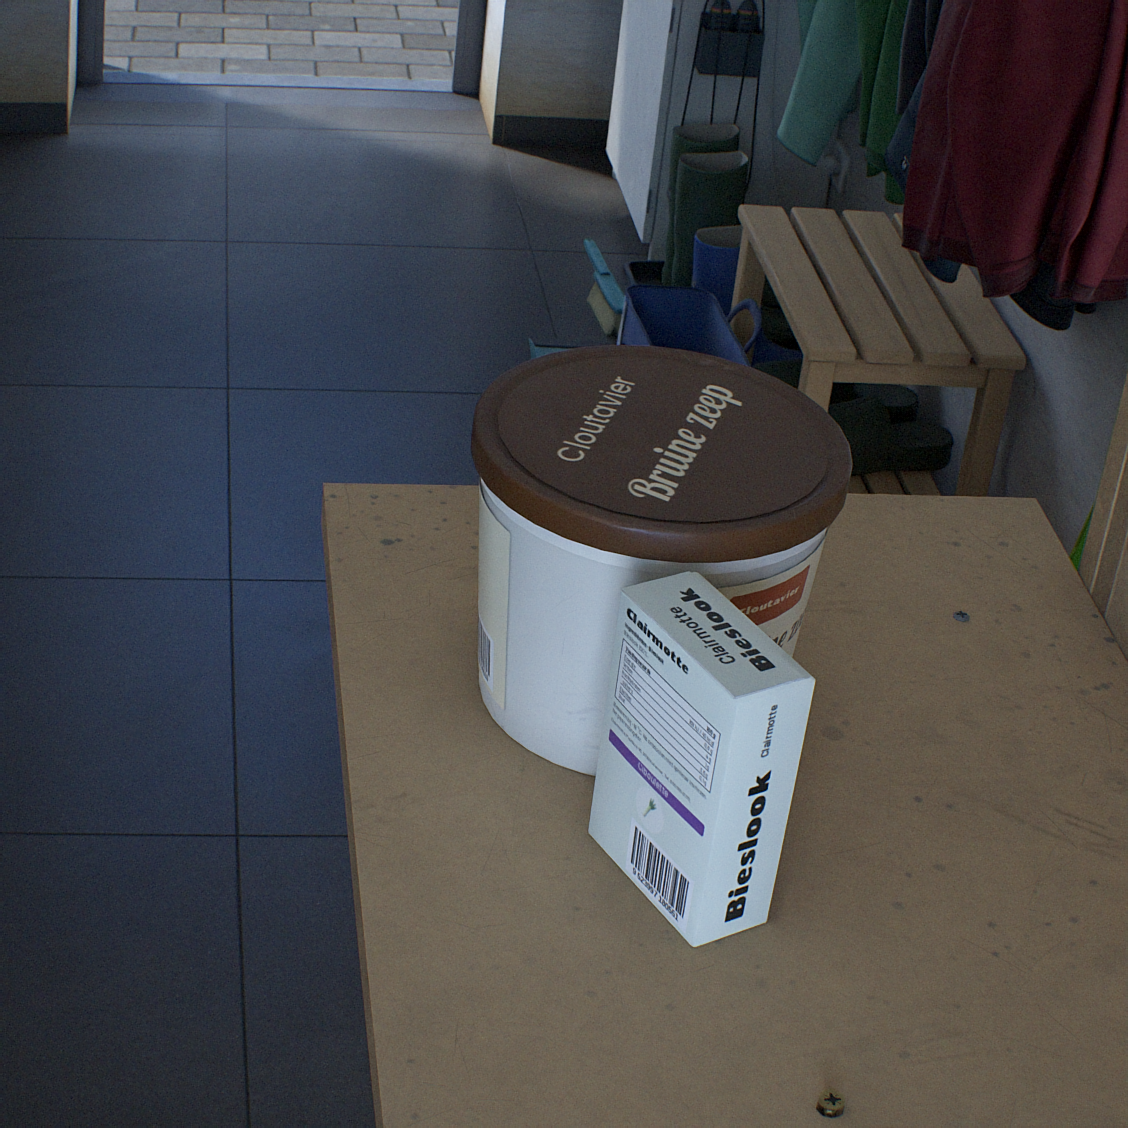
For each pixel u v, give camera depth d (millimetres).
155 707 3164
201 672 3245
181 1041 2627
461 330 4223
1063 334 3267
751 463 741
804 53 4023
